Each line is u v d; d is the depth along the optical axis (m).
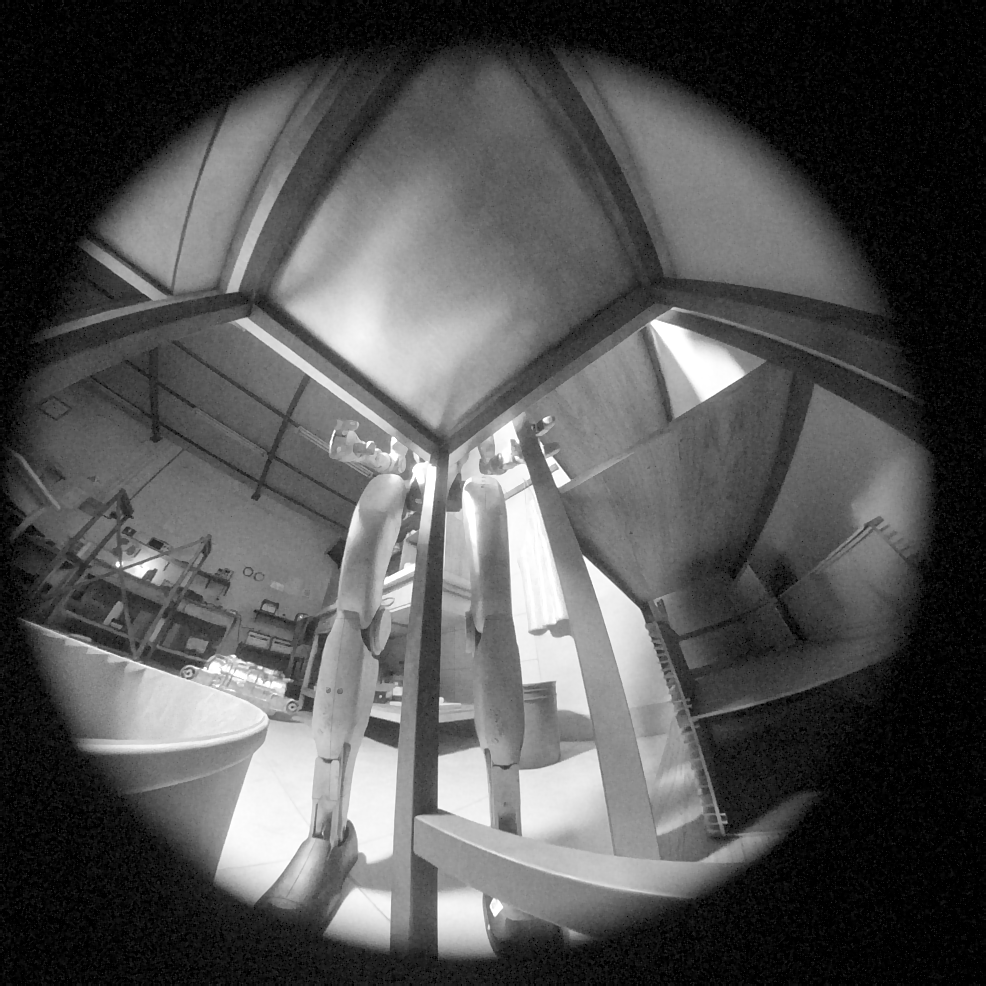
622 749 0.134
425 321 0.332
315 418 2.796
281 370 2.292
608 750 0.140
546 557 1.214
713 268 0.198
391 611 1.124
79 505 1.491
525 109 0.135
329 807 0.184
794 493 0.267
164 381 2.085
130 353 0.129
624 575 0.575
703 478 0.311
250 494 3.595
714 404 0.219
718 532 0.446
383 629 0.369
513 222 0.234
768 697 0.110
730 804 0.100
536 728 0.588
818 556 0.246
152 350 1.690
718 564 0.608
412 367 0.387
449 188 0.204
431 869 0.101
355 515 0.439
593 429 0.698
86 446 1.711
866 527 0.099
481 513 0.455
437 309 0.320
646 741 0.545
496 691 0.281
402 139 0.158
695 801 0.126
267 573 3.273
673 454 0.276
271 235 0.200
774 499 0.318
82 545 1.345
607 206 0.204
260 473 3.414
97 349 0.096
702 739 0.148
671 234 0.215
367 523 0.423
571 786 0.374
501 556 0.400
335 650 0.299
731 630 0.591
